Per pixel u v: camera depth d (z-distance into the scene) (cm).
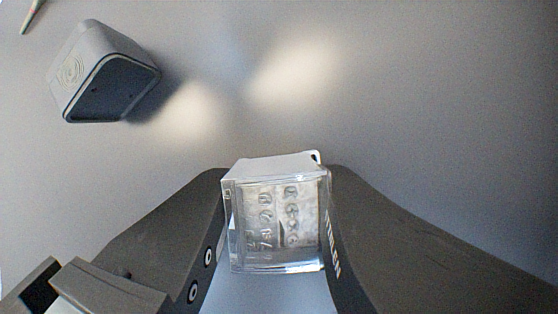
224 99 13.9
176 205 7.9
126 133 17.5
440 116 7.9
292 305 10.6
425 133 8.1
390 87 9.0
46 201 23.6
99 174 18.9
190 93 15.1
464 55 7.8
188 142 15.0
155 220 7.2
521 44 7.5
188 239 6.0
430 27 8.2
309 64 11.6
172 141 15.5
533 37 7.4
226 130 13.8
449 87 7.9
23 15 31.7
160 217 7.3
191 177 14.7
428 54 8.2
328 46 11.0
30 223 26.6
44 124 23.8
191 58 15.1
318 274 10.2
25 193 26.9
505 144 7.4
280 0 12.4
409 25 8.5
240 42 13.6
